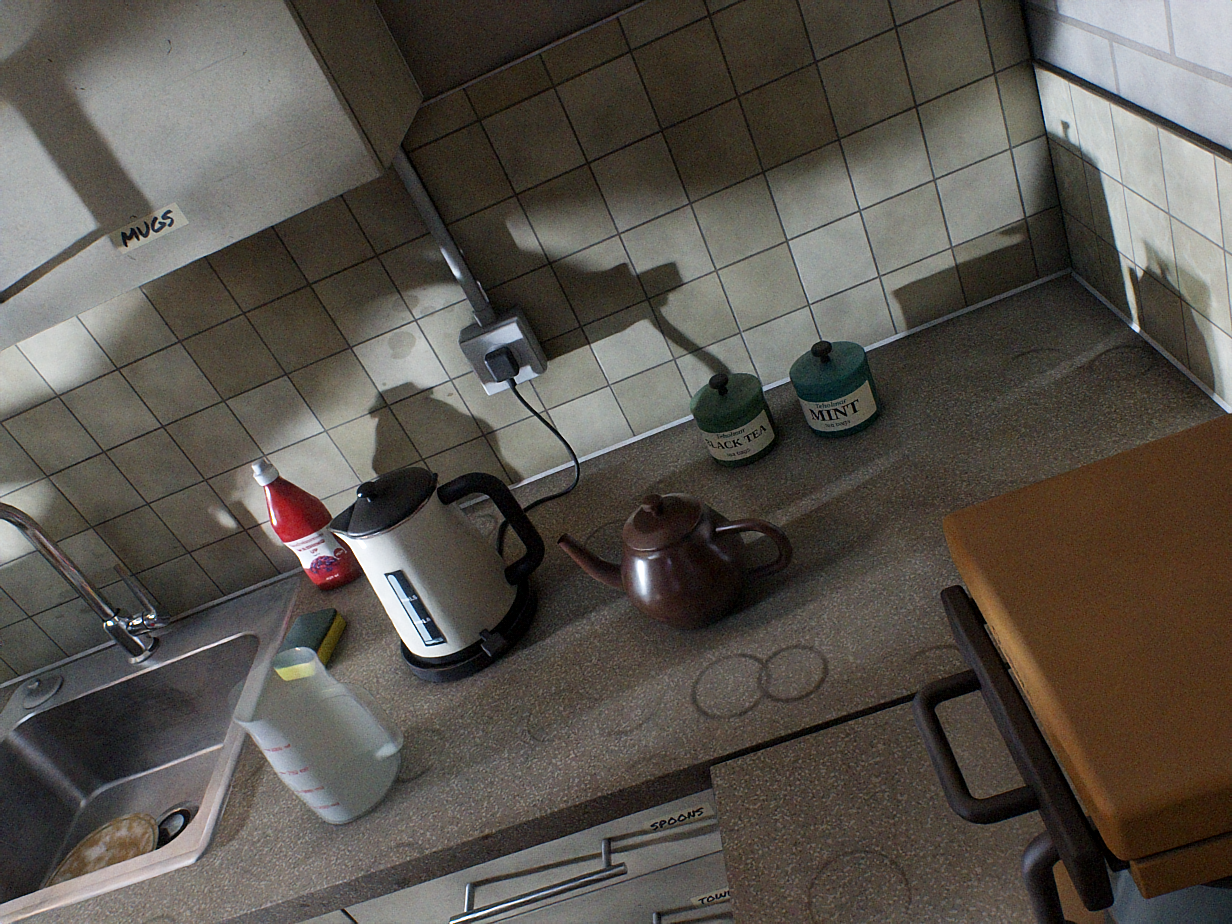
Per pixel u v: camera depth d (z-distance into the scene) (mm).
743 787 912
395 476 1184
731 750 951
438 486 1165
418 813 1048
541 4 1168
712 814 1055
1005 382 1238
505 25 1177
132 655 1526
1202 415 1058
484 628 1186
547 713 1090
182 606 1589
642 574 1057
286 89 886
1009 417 1181
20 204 923
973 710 882
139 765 1595
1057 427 1134
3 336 990
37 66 862
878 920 767
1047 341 1271
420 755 1118
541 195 1277
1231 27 795
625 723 1032
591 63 1197
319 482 1483
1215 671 427
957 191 1309
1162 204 1019
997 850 773
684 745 978
